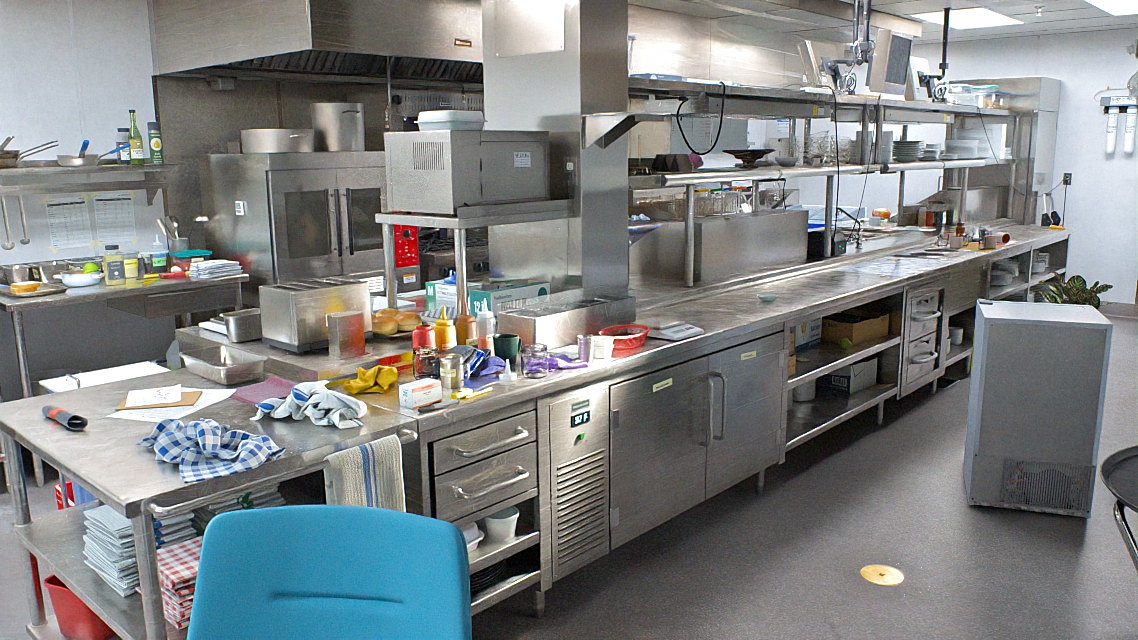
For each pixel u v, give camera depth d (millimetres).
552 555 2860
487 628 2909
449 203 3145
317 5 3899
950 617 2927
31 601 2592
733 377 3562
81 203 4845
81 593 2160
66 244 4813
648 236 4532
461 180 3151
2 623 2950
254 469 1997
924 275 4935
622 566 3332
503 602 3077
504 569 2790
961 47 8555
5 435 2487
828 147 9660
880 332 4813
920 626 2876
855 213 9226
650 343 3202
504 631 2889
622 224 3697
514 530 2758
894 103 5594
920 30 7198
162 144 5132
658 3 5469
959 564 3299
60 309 4834
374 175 5086
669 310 3846
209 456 2046
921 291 4985
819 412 4459
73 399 2557
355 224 5379
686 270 4141
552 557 2861
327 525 1270
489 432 2580
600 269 3627
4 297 4134
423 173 3219
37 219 4692
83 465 2008
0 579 3261
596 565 3343
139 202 5081
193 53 4672
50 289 4292
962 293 5537
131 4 4907
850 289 4347
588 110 3452
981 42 8423
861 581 3185
